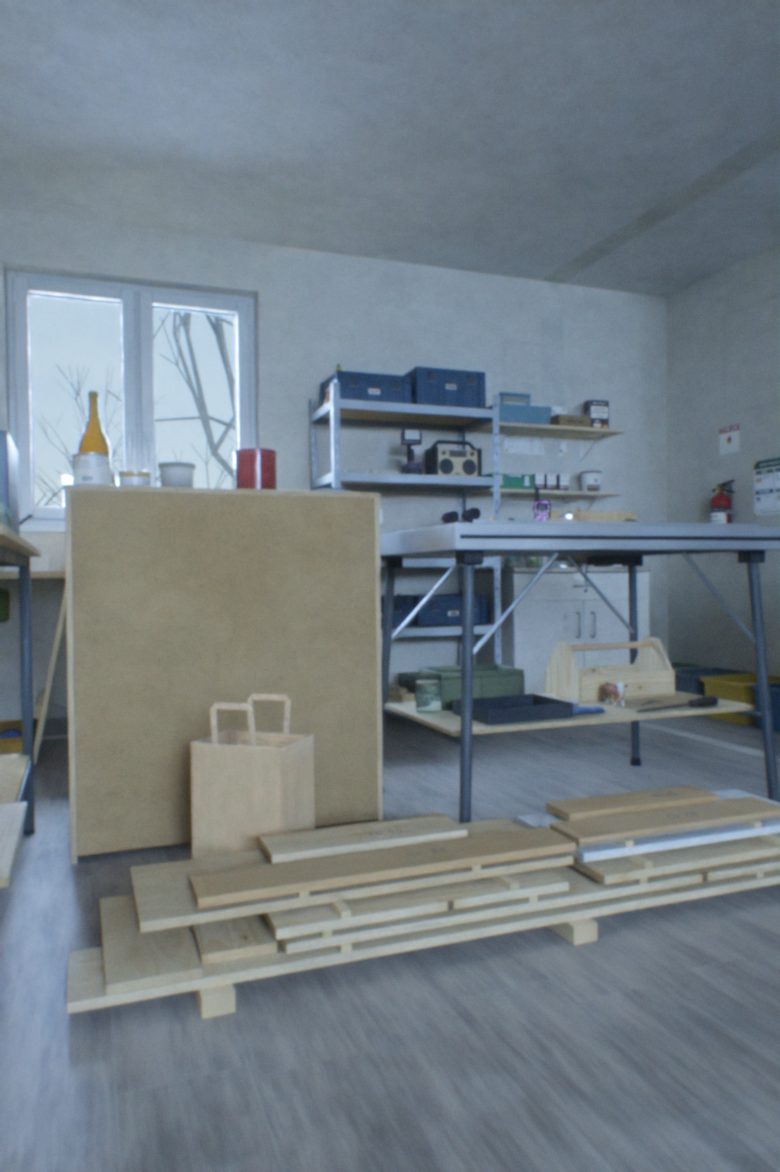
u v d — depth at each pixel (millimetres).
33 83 2861
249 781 1950
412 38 2642
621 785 2924
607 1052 1295
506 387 4749
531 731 3951
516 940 1693
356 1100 1183
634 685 2826
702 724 4086
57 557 3909
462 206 3840
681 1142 1090
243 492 2326
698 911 1829
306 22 2561
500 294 4728
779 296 4314
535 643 4303
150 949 1509
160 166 3439
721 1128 1117
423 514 4574
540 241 4252
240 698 2330
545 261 4524
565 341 4885
